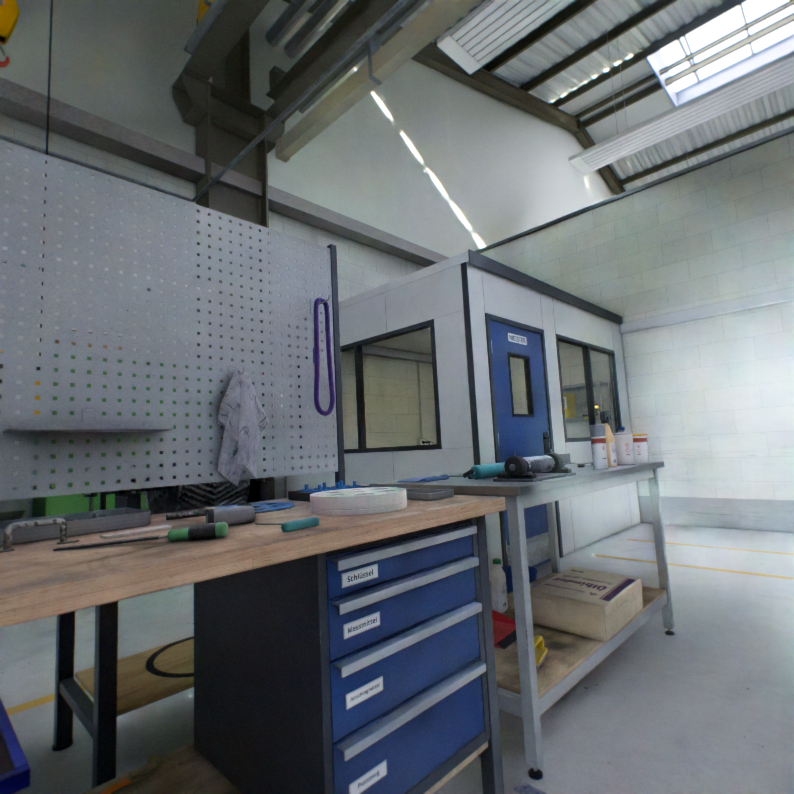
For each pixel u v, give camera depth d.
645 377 5.718
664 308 5.605
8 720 1.510
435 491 1.533
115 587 0.680
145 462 1.395
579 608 1.934
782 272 4.854
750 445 4.977
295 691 1.018
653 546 4.442
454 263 3.753
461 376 3.658
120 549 0.866
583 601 1.925
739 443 5.044
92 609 3.381
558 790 1.400
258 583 1.142
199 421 1.521
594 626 1.890
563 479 1.713
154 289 1.468
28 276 1.245
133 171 4.502
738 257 5.120
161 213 1.510
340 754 0.972
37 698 2.118
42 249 1.274
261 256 1.753
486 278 3.846
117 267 1.400
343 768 0.973
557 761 1.527
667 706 1.805
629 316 5.876
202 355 1.552
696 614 2.712
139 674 1.724
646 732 1.653
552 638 1.925
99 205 1.385
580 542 4.503
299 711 1.005
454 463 3.669
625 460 2.347
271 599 1.099
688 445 5.372
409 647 1.141
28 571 0.721
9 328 1.205
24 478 1.192
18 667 2.459
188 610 3.249
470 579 1.336
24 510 3.298
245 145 5.224
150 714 1.936
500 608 2.239
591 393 5.090
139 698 1.549
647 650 2.287
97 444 1.313
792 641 2.305
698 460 5.298
